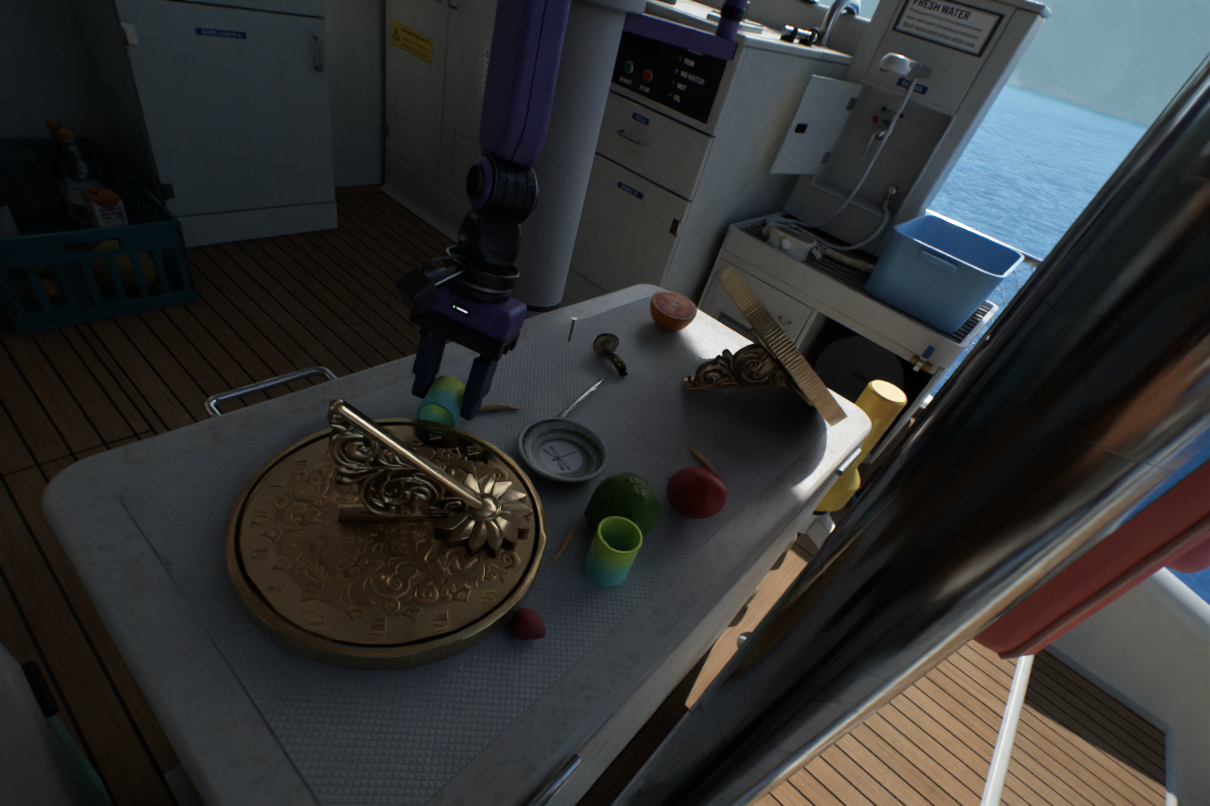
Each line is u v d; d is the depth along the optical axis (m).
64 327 1.452
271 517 0.451
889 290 1.634
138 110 1.574
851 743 1.392
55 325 1.436
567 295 2.078
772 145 1.790
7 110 1.621
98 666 0.914
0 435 1.180
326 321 1.730
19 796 0.506
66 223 1.766
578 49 0.834
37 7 1.551
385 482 0.442
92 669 0.909
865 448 0.918
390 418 0.562
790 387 0.782
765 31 1.695
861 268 1.799
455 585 0.445
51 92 1.664
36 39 1.583
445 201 2.327
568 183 0.962
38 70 1.620
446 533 0.475
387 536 0.462
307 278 1.878
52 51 1.618
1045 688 1.985
